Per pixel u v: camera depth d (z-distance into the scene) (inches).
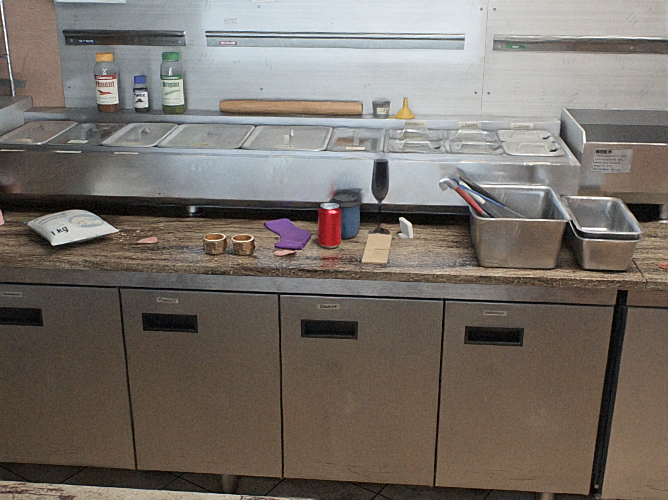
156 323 95.55
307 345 93.54
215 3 111.78
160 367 96.25
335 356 93.72
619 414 93.16
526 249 88.04
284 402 96.46
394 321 91.53
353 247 95.09
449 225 102.25
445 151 100.08
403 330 91.82
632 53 109.34
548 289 88.76
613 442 94.50
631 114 111.28
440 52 111.46
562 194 98.06
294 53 113.22
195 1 111.92
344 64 113.15
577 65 110.50
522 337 90.76
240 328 93.52
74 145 102.51
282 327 93.01
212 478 111.21
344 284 90.65
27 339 96.49
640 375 91.22
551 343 90.80
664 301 88.08
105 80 113.28
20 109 115.05
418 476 98.45
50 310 94.86
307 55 113.16
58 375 97.87
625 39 107.77
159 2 112.39
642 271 88.52
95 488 52.69
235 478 106.55
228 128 112.03
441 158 99.28
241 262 90.74
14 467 113.41
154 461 101.04
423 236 98.55
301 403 96.30
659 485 95.98
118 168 101.80
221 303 92.62
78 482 110.36
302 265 89.95
